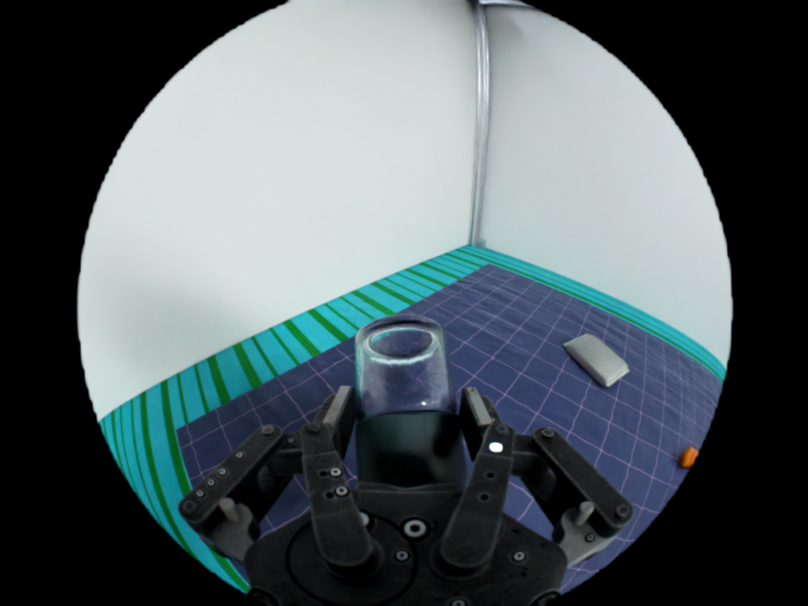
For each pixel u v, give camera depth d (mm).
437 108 538
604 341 437
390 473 103
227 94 240
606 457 238
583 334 459
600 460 237
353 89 381
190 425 271
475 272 689
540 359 406
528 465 84
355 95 391
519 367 393
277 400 334
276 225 411
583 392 337
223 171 303
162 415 271
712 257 299
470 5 385
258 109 291
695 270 367
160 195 241
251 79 251
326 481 62
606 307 548
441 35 419
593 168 504
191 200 285
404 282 636
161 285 292
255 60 232
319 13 228
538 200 662
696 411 234
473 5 384
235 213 348
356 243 556
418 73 450
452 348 436
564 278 680
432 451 109
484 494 58
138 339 278
